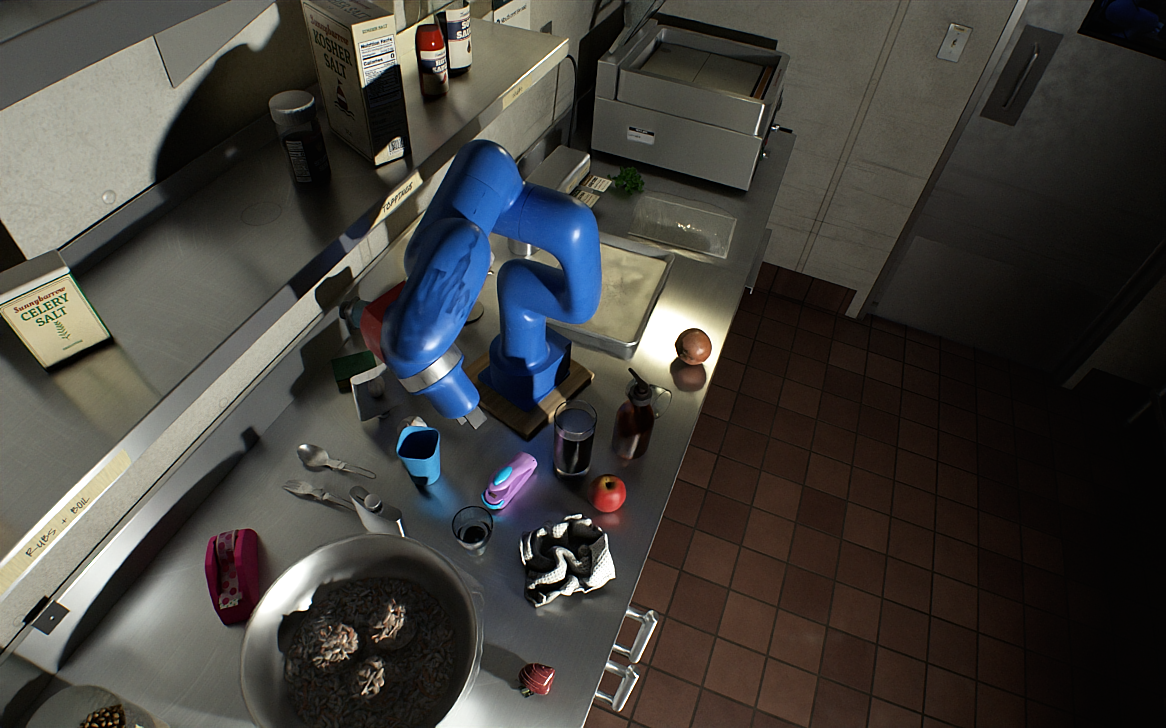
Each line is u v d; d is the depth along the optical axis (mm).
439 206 724
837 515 2101
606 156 2033
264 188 831
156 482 920
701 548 1988
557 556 953
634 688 1694
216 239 755
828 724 1660
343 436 1116
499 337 1185
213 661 847
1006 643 1835
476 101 1031
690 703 1677
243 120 858
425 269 657
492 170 741
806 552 2003
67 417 569
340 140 923
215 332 655
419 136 945
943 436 2361
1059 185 2095
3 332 628
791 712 1676
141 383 603
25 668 758
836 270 2636
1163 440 2174
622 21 2247
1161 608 1932
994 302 2497
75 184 662
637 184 1924
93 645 840
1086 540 2093
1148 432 2452
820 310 2783
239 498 1018
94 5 358
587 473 1107
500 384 1165
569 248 824
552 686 869
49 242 655
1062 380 2562
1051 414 2478
